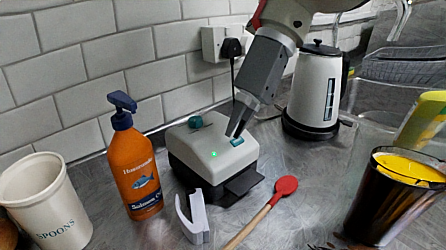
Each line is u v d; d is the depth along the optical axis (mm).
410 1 585
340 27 1014
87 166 478
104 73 444
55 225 288
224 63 617
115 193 463
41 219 272
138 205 374
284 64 353
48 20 342
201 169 404
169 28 489
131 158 334
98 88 448
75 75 410
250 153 424
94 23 395
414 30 1044
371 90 884
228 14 568
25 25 323
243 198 422
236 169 415
